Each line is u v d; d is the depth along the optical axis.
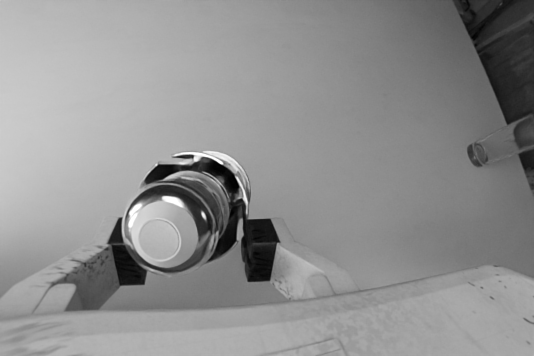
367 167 0.432
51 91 0.317
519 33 1.956
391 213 0.418
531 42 0.786
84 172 0.301
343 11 0.563
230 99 0.396
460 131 0.553
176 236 0.059
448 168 0.498
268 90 0.422
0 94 0.296
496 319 0.054
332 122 0.440
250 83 0.417
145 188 0.066
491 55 2.194
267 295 0.322
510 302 0.059
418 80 0.562
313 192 0.388
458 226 0.458
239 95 0.403
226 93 0.398
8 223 0.258
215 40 0.426
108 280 0.073
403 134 0.485
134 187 0.315
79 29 0.358
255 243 0.085
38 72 0.319
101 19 0.375
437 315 0.053
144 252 0.058
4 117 0.290
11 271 0.246
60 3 0.362
